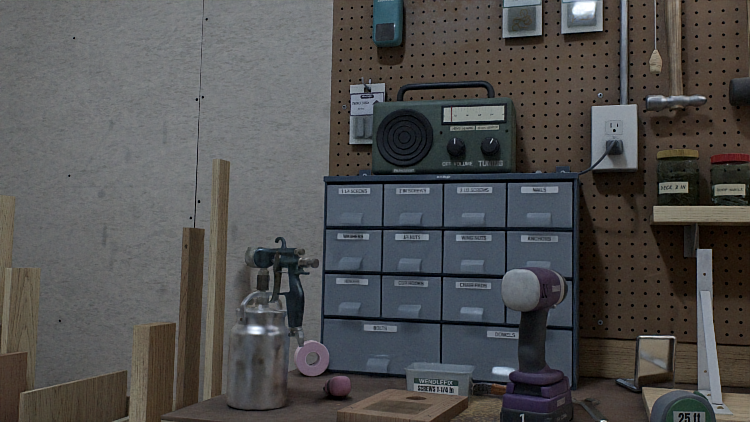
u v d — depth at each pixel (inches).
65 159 77.46
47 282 76.98
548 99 61.19
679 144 57.79
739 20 57.12
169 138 73.70
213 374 60.17
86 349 74.86
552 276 41.36
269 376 43.55
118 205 74.98
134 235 74.12
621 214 58.73
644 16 59.33
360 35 66.84
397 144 59.23
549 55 61.44
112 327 74.10
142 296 73.29
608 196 59.14
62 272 76.49
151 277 73.13
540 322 40.74
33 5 80.33
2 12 81.61
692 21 58.17
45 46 79.40
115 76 76.29
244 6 72.19
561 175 53.87
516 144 61.73
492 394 50.34
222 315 61.59
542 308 40.75
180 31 74.25
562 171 60.16
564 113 60.70
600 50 60.19
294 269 43.71
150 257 73.34
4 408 61.38
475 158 57.50
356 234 58.37
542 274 40.15
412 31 65.33
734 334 55.58
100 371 74.15
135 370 53.95
